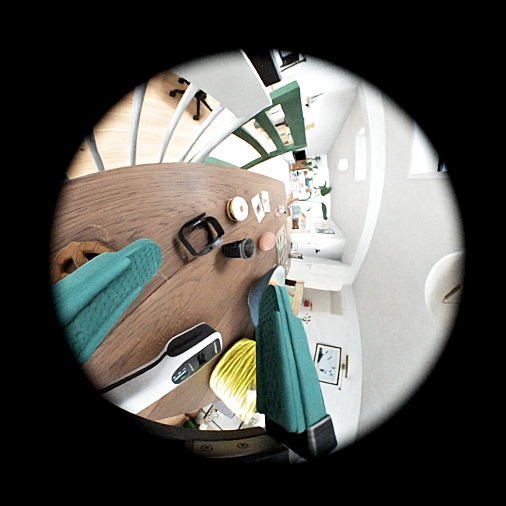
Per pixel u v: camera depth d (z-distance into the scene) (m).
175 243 0.129
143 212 0.082
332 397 0.577
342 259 2.904
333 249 3.021
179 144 0.463
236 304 0.283
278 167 2.735
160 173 0.085
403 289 0.559
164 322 0.110
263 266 0.430
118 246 0.061
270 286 0.068
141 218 0.081
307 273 2.387
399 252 0.679
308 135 2.045
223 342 0.234
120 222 0.060
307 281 2.561
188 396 0.106
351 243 2.214
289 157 3.326
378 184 0.844
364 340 0.986
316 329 1.606
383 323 0.736
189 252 0.153
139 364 0.059
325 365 1.013
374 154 0.628
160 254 0.056
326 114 0.989
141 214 0.080
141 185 0.070
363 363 0.750
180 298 0.139
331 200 4.268
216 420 0.508
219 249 0.213
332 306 3.218
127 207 0.063
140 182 0.068
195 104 0.357
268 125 0.237
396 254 0.733
